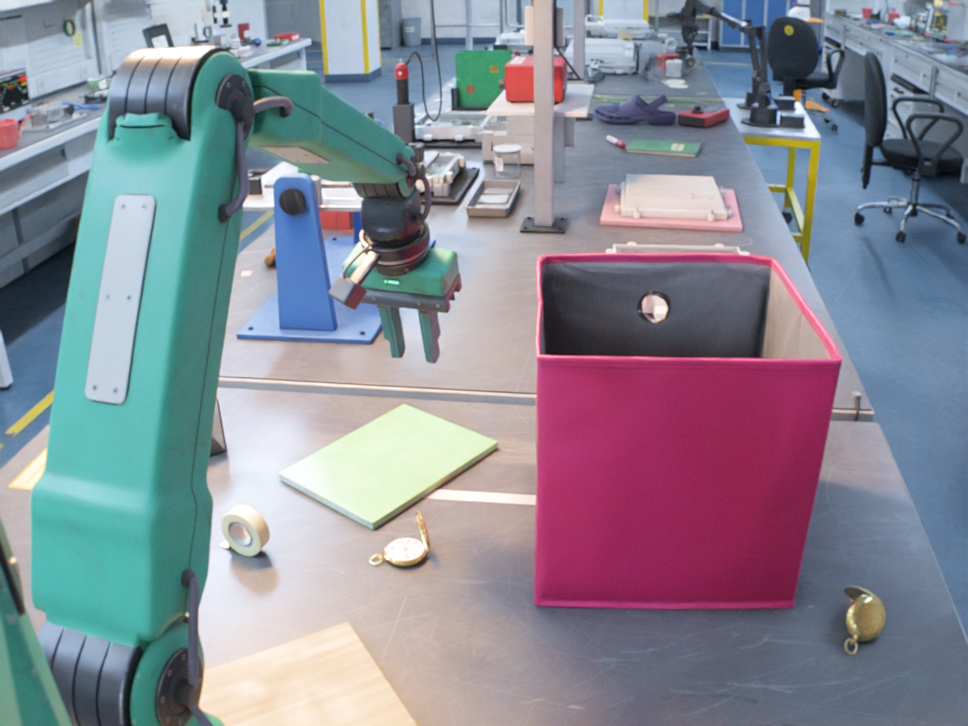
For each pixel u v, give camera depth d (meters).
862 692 0.784
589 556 0.883
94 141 3.743
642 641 0.865
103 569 0.481
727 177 2.437
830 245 4.535
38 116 3.503
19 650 0.216
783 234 1.986
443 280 0.897
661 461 0.831
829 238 4.638
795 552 0.864
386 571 0.973
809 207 3.952
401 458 1.162
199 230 0.495
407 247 0.879
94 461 0.488
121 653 0.476
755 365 0.783
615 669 0.832
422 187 2.264
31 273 4.452
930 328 3.583
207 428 0.524
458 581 0.956
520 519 1.055
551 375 0.802
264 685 0.798
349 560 0.991
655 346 1.077
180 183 0.493
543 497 0.859
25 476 1.145
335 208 1.473
